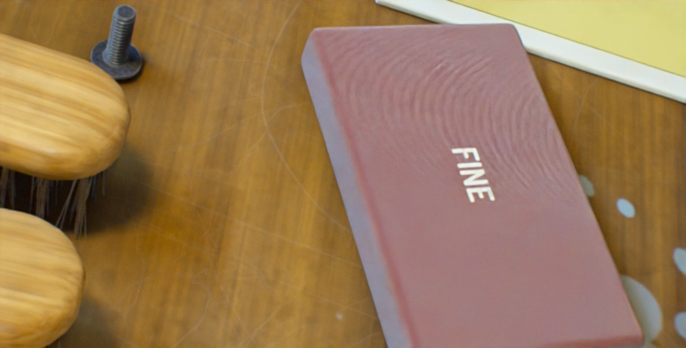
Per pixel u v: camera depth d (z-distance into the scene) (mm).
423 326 359
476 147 399
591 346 369
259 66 419
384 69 407
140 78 405
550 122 411
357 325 375
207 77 412
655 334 397
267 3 434
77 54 405
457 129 401
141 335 357
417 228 377
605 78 451
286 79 418
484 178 393
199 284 370
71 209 370
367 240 378
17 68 347
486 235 381
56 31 408
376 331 375
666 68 455
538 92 417
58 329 316
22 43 353
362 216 381
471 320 364
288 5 436
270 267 379
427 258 372
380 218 376
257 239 383
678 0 476
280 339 366
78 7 415
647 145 439
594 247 388
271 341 365
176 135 397
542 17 455
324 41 408
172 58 413
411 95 404
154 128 396
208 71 413
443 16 445
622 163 432
